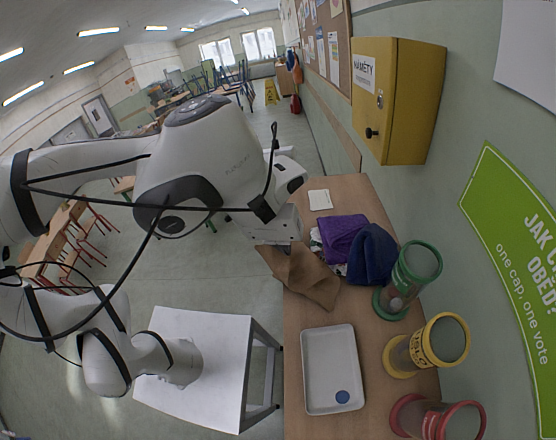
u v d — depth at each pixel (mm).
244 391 505
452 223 302
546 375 64
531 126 97
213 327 633
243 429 439
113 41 2628
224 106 162
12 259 1904
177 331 635
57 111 2806
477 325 223
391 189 572
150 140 233
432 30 186
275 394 953
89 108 4446
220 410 453
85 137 4147
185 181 185
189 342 578
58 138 3155
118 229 2209
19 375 829
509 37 65
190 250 1751
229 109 166
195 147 168
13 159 88
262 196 245
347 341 412
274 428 820
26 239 122
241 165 202
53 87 2414
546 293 97
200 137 162
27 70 959
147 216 187
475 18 94
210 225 1758
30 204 110
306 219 671
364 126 420
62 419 678
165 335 627
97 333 255
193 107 161
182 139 159
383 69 252
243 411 470
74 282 1746
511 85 100
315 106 1935
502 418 104
